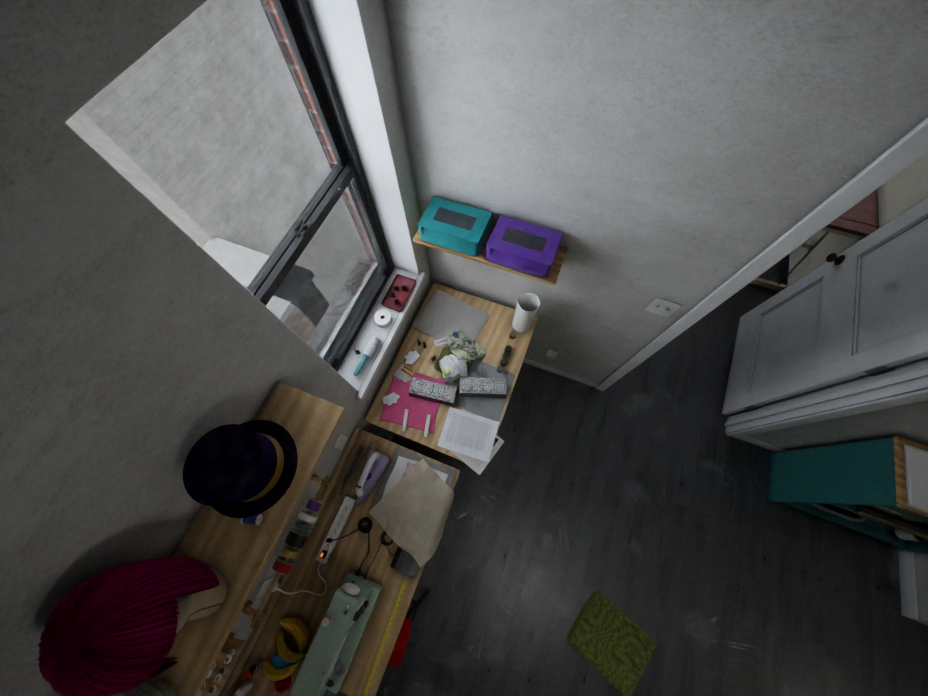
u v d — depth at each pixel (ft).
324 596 5.250
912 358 4.911
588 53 2.885
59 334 1.746
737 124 2.929
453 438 5.910
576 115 3.343
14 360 1.622
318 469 5.174
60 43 1.425
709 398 8.717
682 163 3.365
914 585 6.970
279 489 2.776
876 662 6.733
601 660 6.778
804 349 6.866
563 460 8.247
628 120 3.212
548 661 6.853
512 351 6.480
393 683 6.782
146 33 1.666
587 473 8.128
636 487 7.992
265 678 4.903
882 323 5.529
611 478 8.075
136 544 2.606
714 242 3.985
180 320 2.326
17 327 1.594
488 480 8.120
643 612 7.113
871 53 2.313
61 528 2.069
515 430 8.533
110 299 1.903
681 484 7.993
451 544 7.648
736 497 7.867
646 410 8.642
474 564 7.496
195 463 2.524
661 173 3.524
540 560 7.496
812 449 7.206
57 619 1.957
